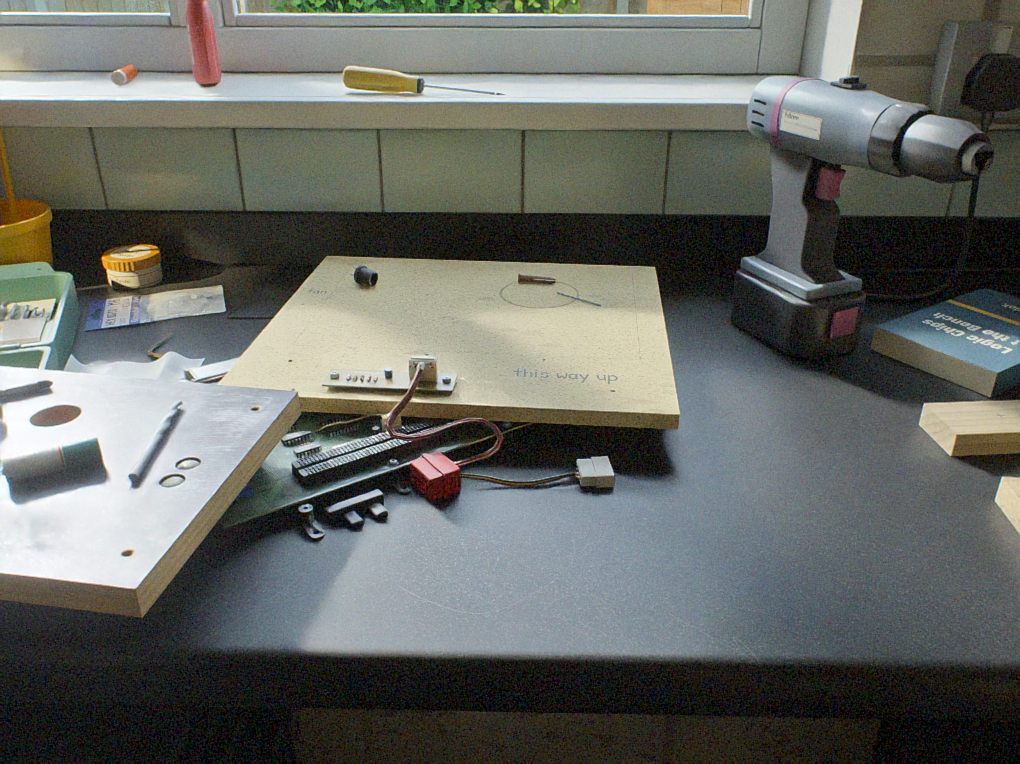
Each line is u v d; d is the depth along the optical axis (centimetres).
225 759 95.1
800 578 49.8
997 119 89.3
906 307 86.1
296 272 94.8
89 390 58.3
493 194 93.2
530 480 58.7
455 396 62.0
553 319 74.5
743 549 52.1
